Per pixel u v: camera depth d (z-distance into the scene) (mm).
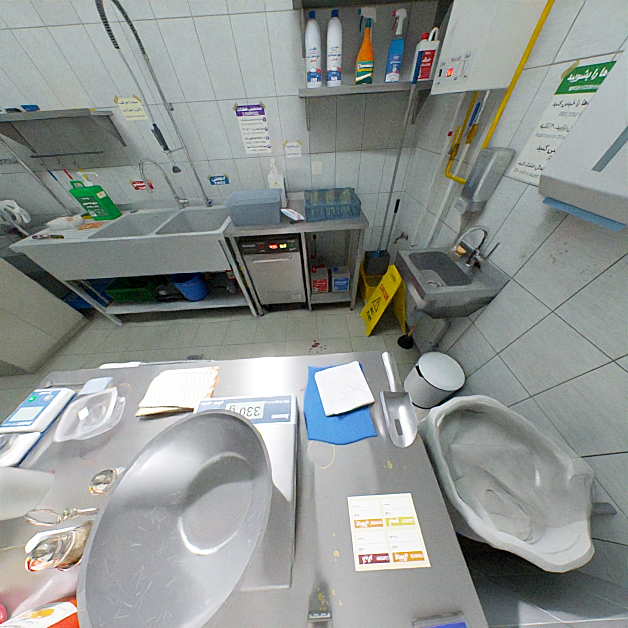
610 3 519
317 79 1125
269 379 615
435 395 1137
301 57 1150
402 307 1558
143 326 1967
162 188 1608
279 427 439
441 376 1079
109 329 1957
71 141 1372
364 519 396
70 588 355
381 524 390
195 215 1686
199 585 269
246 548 279
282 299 1868
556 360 689
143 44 1092
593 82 557
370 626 316
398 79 1156
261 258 1519
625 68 429
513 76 726
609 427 571
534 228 731
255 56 1140
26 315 1596
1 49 1082
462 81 795
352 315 1940
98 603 231
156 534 311
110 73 1161
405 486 429
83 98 1228
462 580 342
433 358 1158
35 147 1388
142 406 551
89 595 231
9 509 432
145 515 314
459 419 741
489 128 884
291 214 1326
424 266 1175
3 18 1014
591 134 486
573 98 601
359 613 324
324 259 1968
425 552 364
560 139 638
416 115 1328
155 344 1800
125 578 260
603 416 582
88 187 1430
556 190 577
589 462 619
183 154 1453
